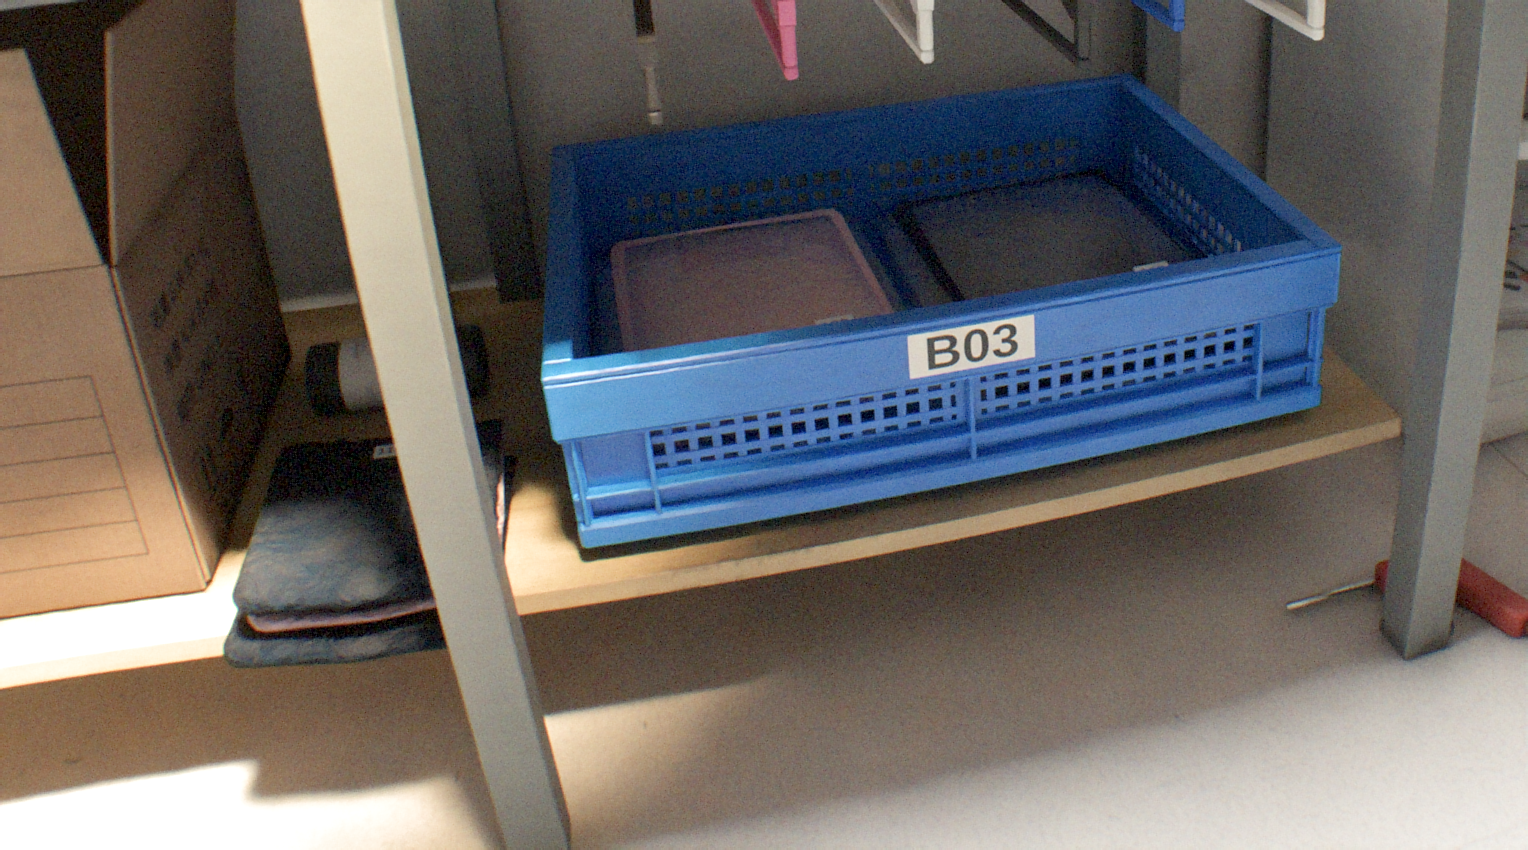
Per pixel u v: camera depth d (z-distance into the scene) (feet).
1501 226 2.783
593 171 3.950
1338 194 4.361
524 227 4.022
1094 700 3.069
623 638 3.315
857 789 2.822
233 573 2.786
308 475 2.907
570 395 2.712
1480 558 3.464
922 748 2.940
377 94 2.070
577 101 4.228
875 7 4.415
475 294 4.126
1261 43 4.855
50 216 2.384
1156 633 3.287
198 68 3.051
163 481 2.618
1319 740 2.891
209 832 2.653
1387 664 3.111
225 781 2.792
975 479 3.060
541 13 4.120
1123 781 2.816
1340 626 3.259
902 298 3.821
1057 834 2.680
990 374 2.980
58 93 3.325
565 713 3.048
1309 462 3.965
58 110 3.327
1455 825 2.618
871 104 4.506
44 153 2.322
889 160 4.202
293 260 4.106
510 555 2.885
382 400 3.402
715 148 4.035
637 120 4.300
